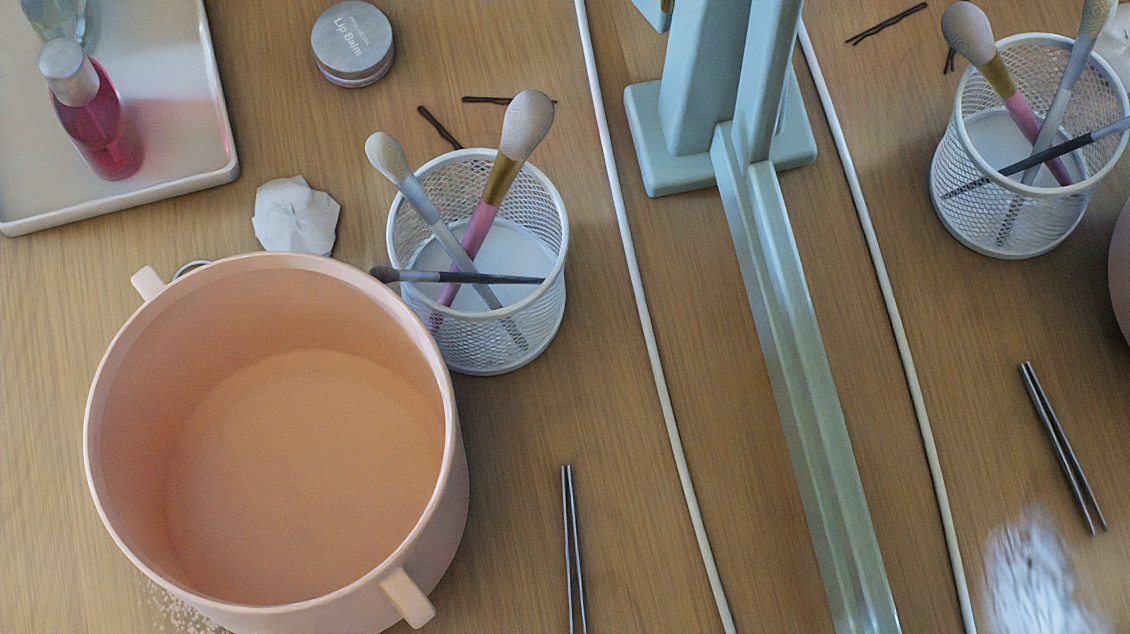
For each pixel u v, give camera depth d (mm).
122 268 825
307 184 839
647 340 815
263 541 774
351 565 771
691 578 781
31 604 770
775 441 804
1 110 848
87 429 641
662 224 839
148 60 859
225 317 715
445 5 877
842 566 730
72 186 835
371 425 793
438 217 742
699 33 703
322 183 843
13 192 833
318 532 776
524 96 706
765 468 799
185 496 775
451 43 870
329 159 847
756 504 794
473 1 878
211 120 848
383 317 696
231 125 852
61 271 824
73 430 798
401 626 771
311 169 845
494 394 809
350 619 678
